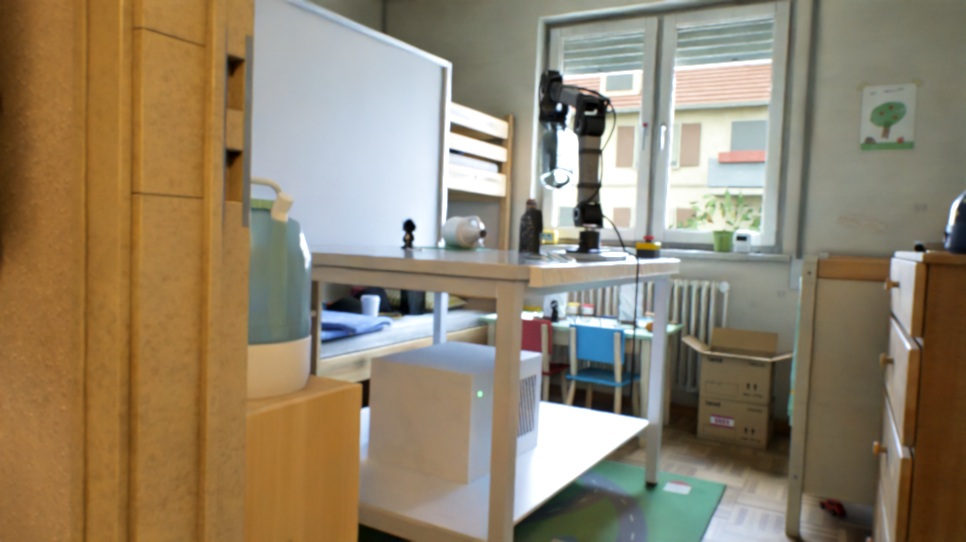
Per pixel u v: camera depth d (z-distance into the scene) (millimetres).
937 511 1195
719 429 3056
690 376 3379
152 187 585
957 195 2911
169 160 598
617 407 2921
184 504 634
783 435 3213
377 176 2573
